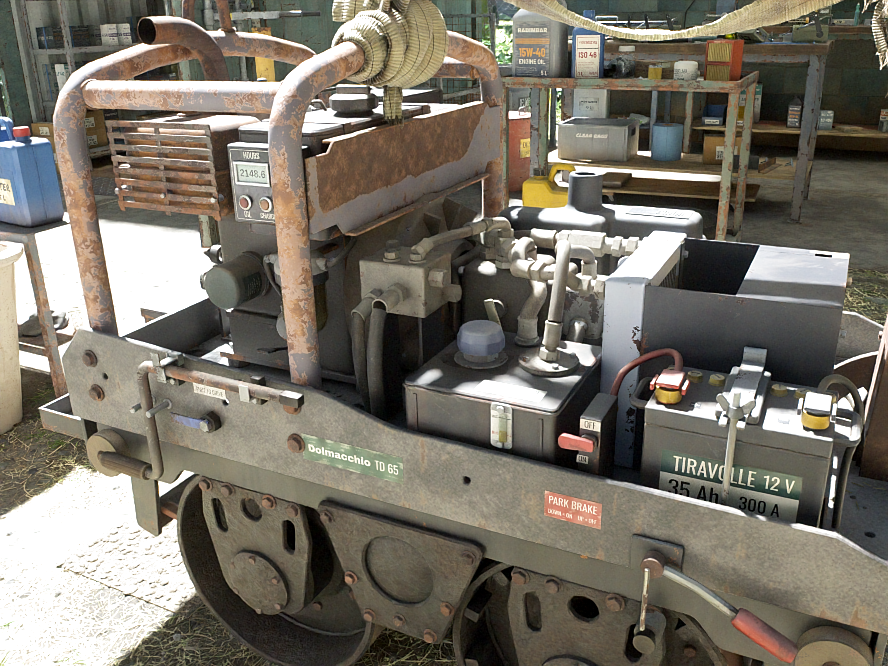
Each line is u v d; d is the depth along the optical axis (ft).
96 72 3.914
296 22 15.898
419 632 3.795
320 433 3.634
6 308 6.947
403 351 4.263
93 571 5.384
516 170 16.063
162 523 4.670
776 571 2.853
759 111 20.017
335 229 3.769
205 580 4.706
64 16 18.415
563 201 9.716
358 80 3.718
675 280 4.047
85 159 3.923
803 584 2.822
